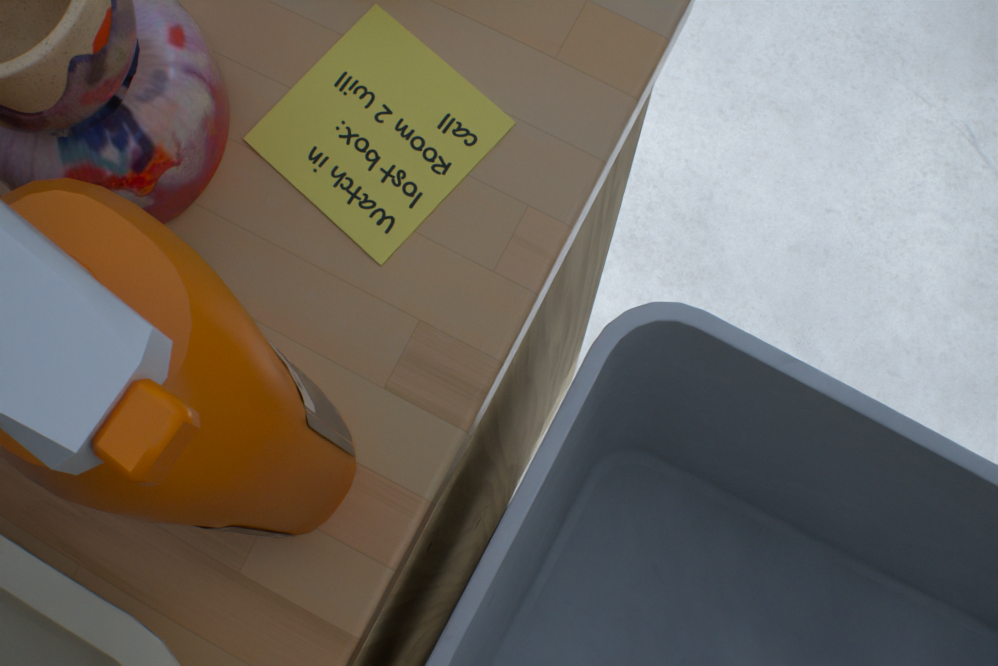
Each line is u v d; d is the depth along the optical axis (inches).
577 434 23.81
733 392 24.50
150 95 18.05
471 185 20.73
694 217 57.79
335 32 21.18
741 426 26.56
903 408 56.32
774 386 22.80
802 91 58.68
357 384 20.26
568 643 33.04
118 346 9.26
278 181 20.79
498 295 20.45
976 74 58.75
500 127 20.83
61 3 17.48
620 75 20.99
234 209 20.73
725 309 57.12
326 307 20.46
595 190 21.19
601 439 31.08
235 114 20.98
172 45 18.30
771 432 25.80
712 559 33.33
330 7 21.26
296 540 19.89
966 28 59.13
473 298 20.45
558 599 33.23
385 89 20.96
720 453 29.79
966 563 27.73
